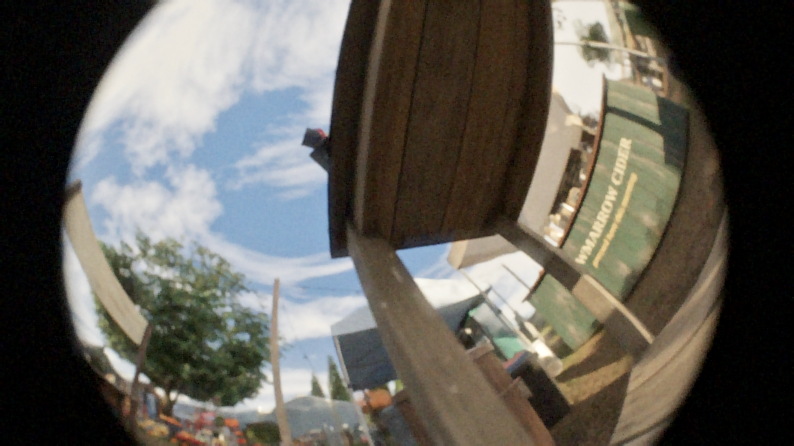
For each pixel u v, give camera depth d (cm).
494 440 7.6
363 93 24.6
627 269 71.0
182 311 346.7
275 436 541.1
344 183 34.1
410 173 38.5
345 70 22.8
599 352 60.5
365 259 26.7
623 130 56.0
